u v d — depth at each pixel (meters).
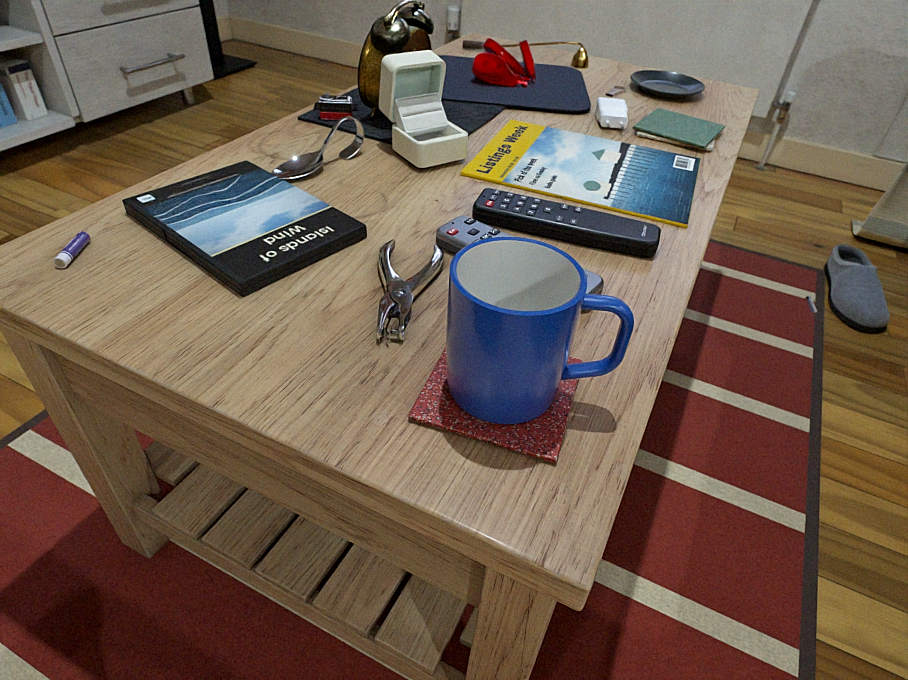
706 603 0.738
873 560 0.806
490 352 0.341
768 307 1.239
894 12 1.516
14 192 1.400
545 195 0.651
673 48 1.718
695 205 0.657
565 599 0.324
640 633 0.705
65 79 1.471
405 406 0.398
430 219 0.593
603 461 0.374
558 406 0.400
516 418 0.378
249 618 0.687
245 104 1.928
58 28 1.414
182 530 0.643
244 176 0.607
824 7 1.573
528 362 0.343
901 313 1.264
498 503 0.345
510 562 0.328
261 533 0.640
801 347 1.144
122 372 0.417
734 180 1.730
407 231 0.573
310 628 0.684
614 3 1.720
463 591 0.427
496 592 0.385
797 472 0.908
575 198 0.641
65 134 1.663
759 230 1.506
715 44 1.666
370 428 0.382
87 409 0.574
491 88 0.894
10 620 0.668
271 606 0.700
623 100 0.844
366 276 0.511
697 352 1.111
